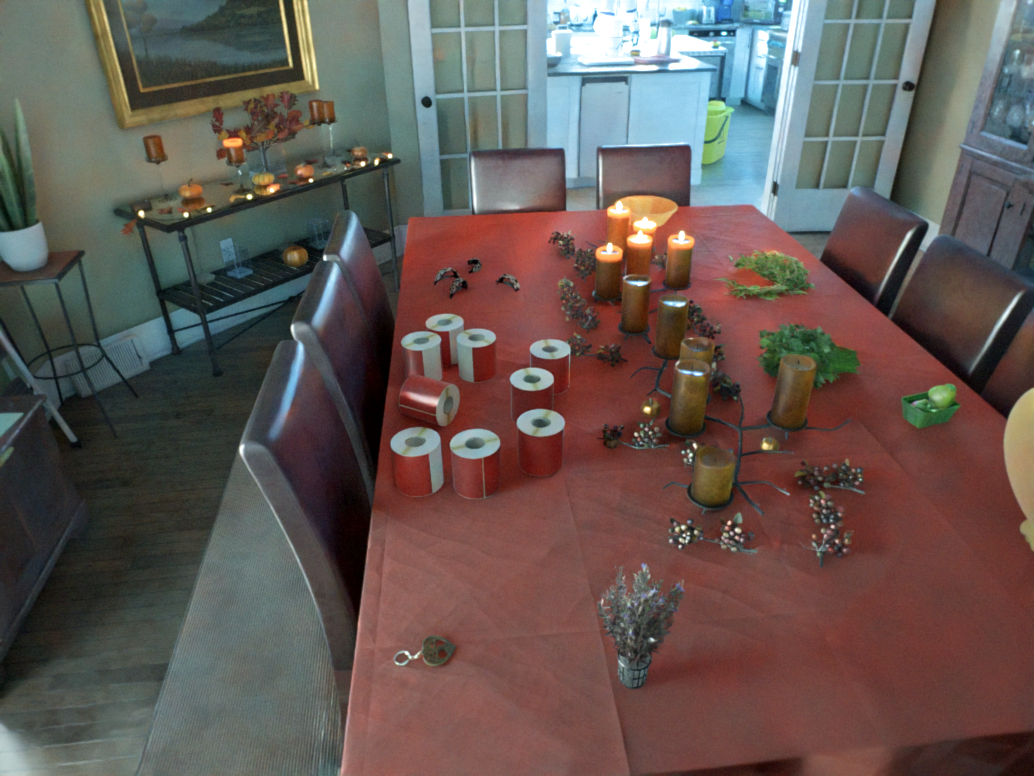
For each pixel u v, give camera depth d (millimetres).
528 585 1282
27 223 2704
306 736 1855
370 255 2389
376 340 2221
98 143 3106
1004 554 1327
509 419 1731
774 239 2754
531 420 1542
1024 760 1062
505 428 1699
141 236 3322
